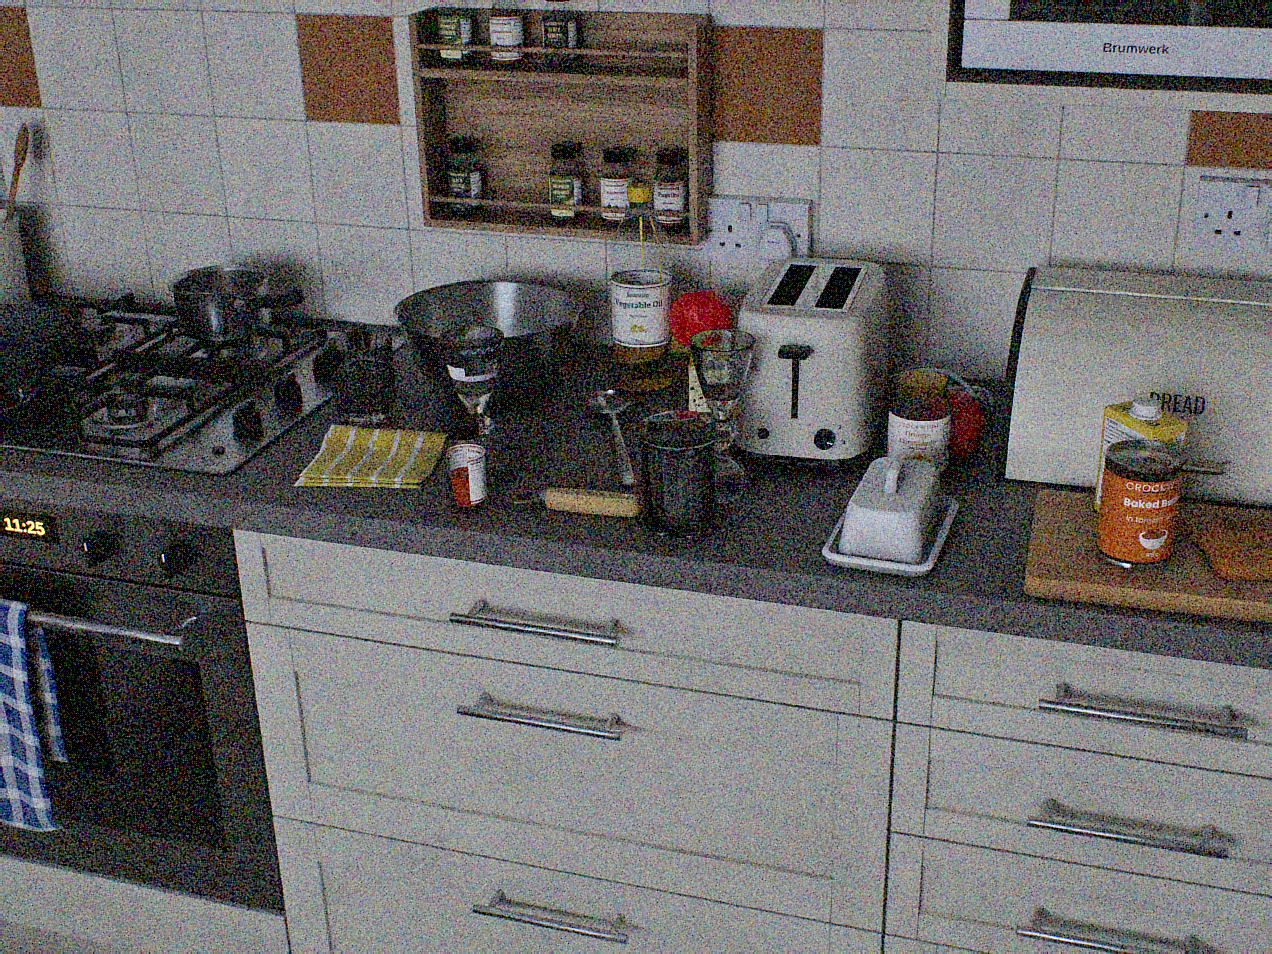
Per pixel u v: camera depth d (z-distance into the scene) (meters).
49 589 2.028
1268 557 1.576
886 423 2.012
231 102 2.334
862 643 1.694
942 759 1.728
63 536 1.985
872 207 2.099
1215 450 1.761
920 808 1.752
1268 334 1.790
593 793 1.897
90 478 1.903
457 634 1.856
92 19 2.352
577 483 1.863
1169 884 1.693
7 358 2.014
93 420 2.052
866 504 1.651
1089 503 1.735
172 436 2.003
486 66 2.141
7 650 1.999
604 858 1.921
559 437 1.991
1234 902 1.677
